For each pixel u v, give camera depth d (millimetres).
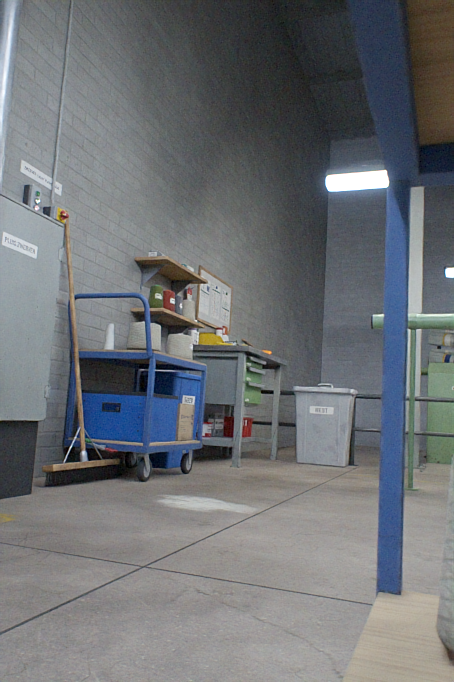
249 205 6071
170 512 2186
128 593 1203
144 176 3964
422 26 460
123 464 3754
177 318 3979
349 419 4840
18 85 2794
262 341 6564
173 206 4389
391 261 659
